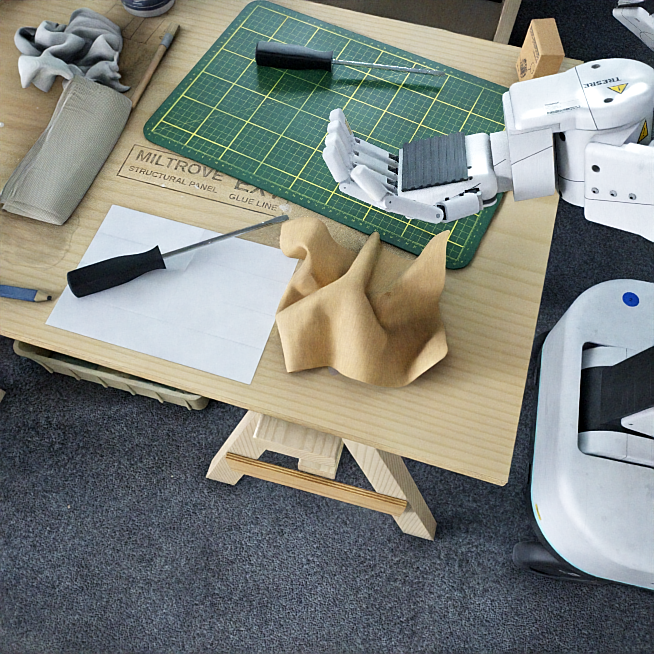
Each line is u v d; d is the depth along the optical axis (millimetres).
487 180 531
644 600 1263
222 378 662
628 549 944
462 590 1267
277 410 647
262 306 699
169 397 1371
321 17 909
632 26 716
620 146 473
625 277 1595
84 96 793
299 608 1249
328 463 667
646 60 1938
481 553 1299
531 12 2028
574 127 491
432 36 894
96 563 1281
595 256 1621
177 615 1241
